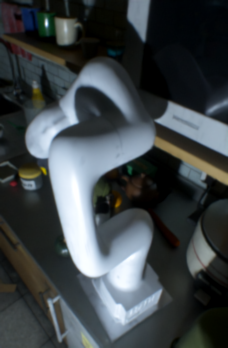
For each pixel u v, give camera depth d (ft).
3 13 4.315
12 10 4.066
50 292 3.032
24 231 2.565
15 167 3.276
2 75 5.986
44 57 3.001
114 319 1.924
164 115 1.465
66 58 2.652
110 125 1.105
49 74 4.418
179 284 2.233
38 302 4.359
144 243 1.551
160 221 2.696
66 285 2.159
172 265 2.375
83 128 1.055
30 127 1.580
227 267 1.805
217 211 2.089
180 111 1.374
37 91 3.951
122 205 2.941
